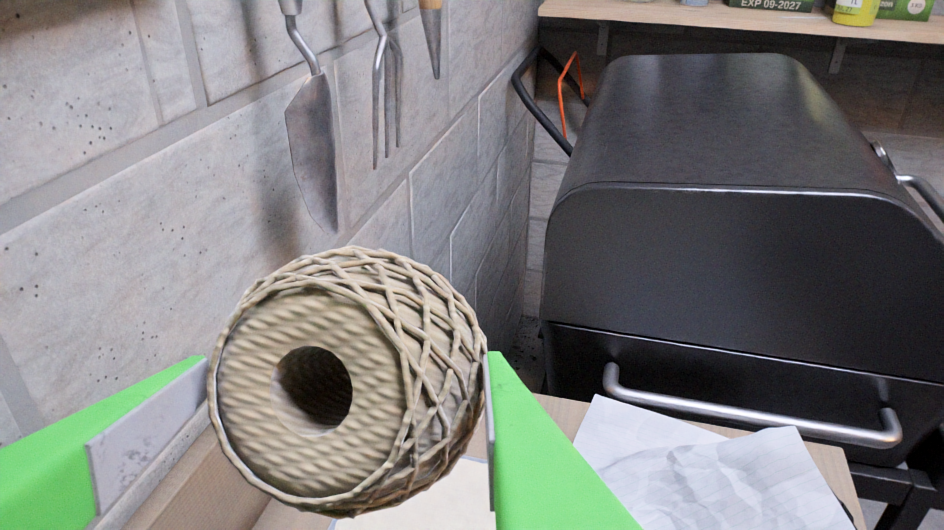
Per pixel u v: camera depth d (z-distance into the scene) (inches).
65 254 13.64
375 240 31.51
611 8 58.67
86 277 14.29
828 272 24.53
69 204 13.57
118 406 5.58
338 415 7.49
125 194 15.08
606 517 3.72
